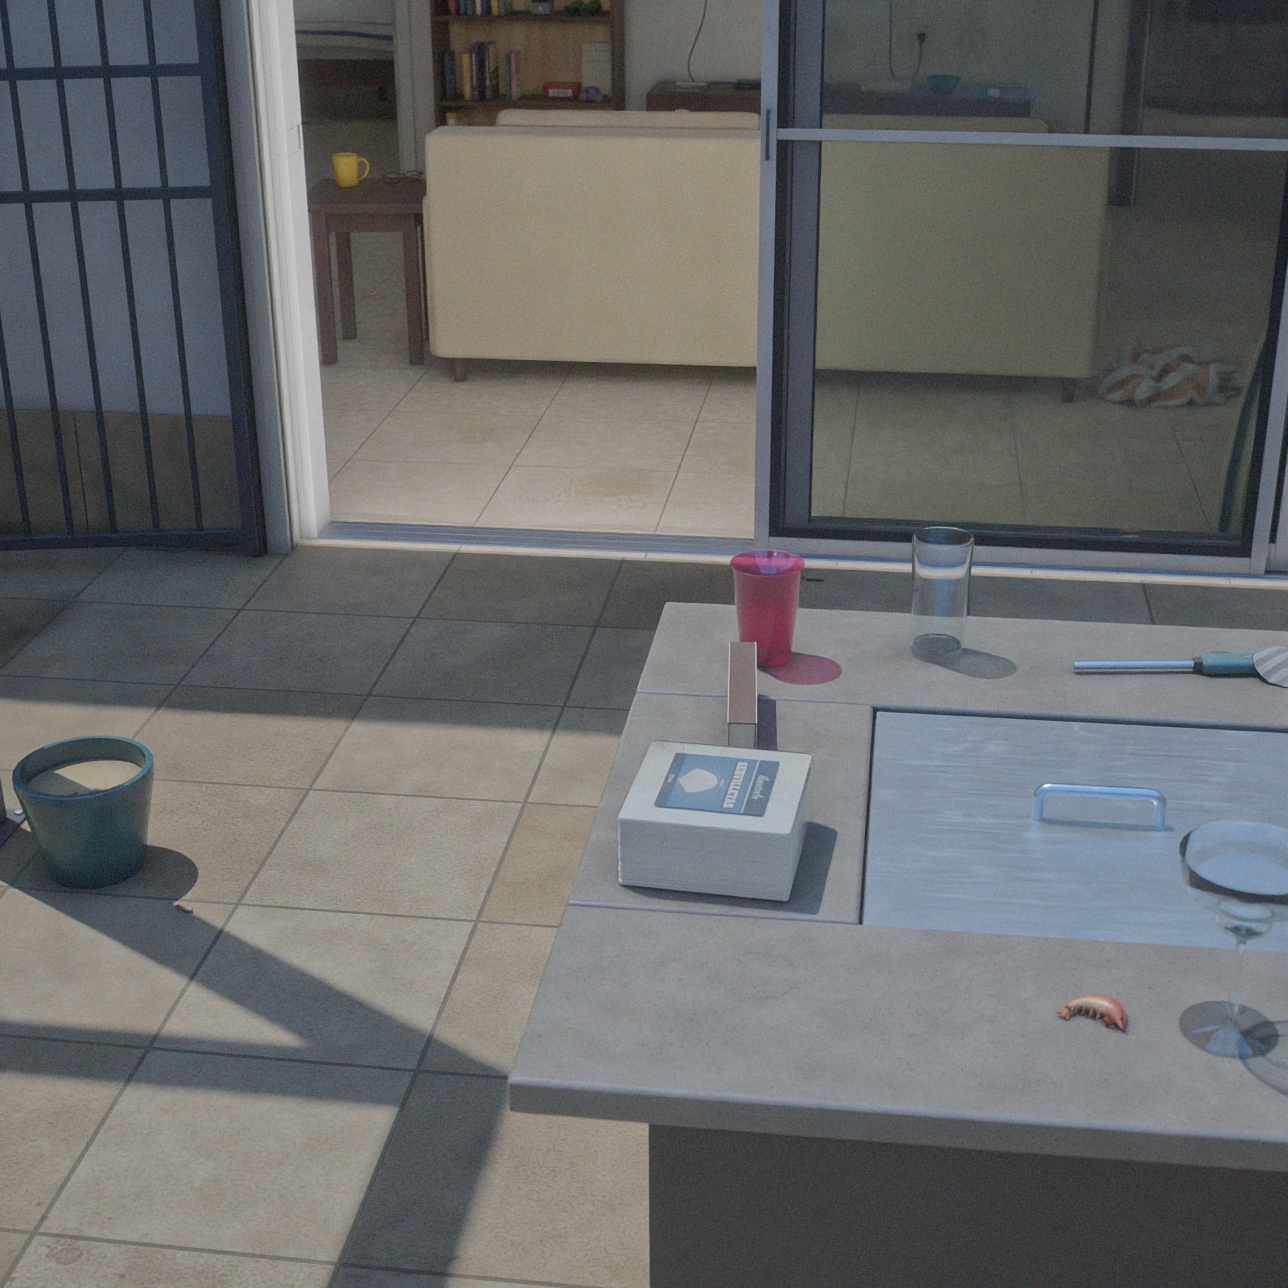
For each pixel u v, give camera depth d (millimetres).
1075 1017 1601
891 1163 1634
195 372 4490
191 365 4484
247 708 3811
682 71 8435
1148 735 2094
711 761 1866
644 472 5115
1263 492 4322
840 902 1770
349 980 2935
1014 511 4823
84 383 4540
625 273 5631
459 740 3677
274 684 3913
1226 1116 1478
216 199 4161
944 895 1794
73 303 4461
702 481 5045
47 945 3027
